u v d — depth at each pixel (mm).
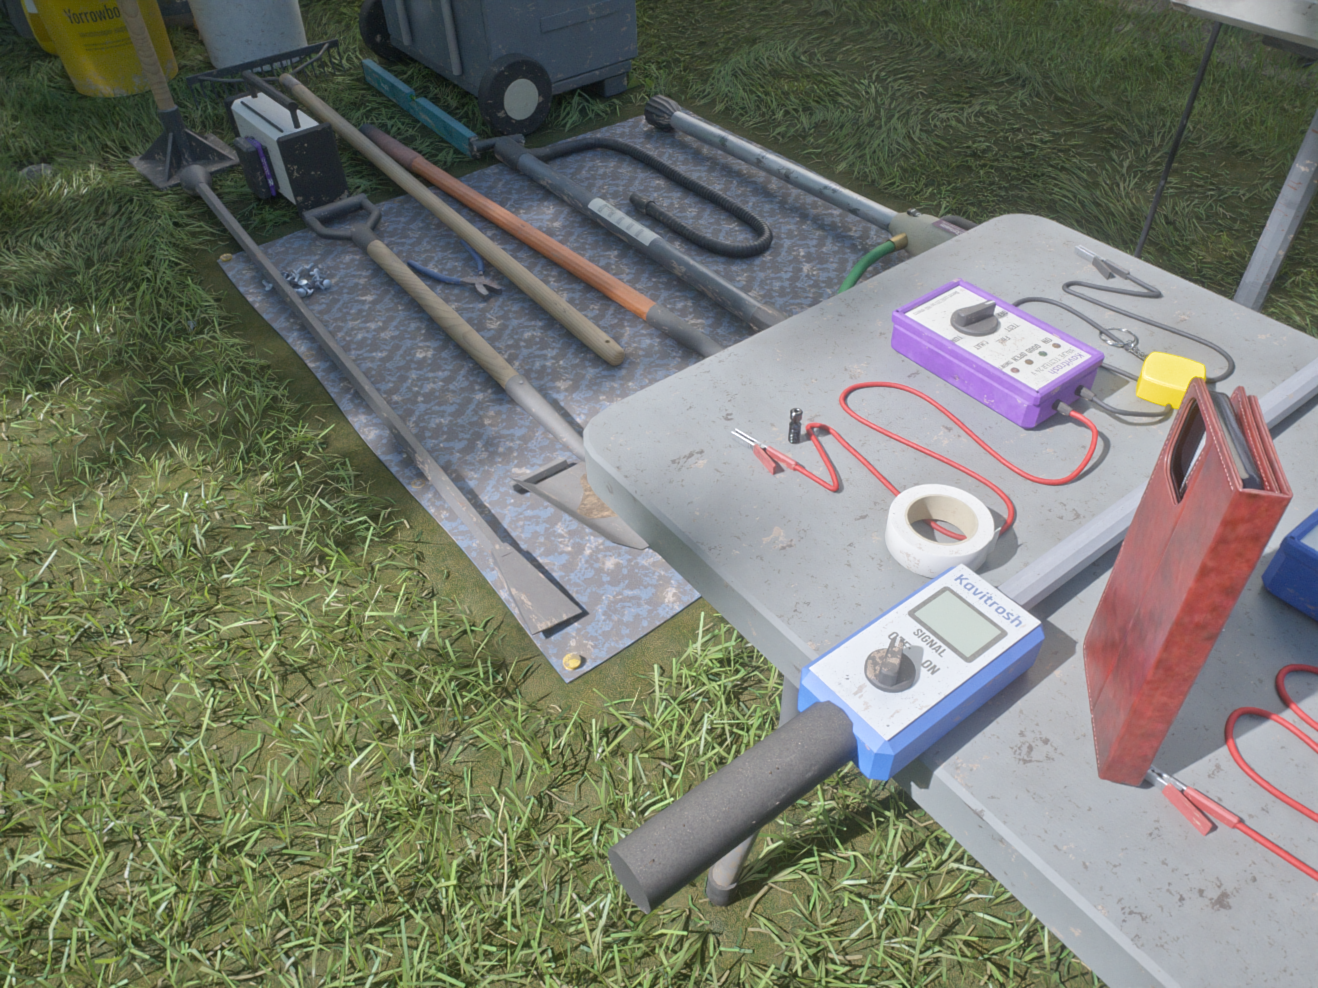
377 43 2579
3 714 1121
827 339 719
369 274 1853
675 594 1258
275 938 957
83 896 997
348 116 2396
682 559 594
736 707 1136
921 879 980
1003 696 492
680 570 604
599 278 1758
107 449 1507
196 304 1799
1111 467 611
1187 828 439
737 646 1199
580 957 938
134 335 1732
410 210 2032
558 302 1690
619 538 1201
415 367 1633
